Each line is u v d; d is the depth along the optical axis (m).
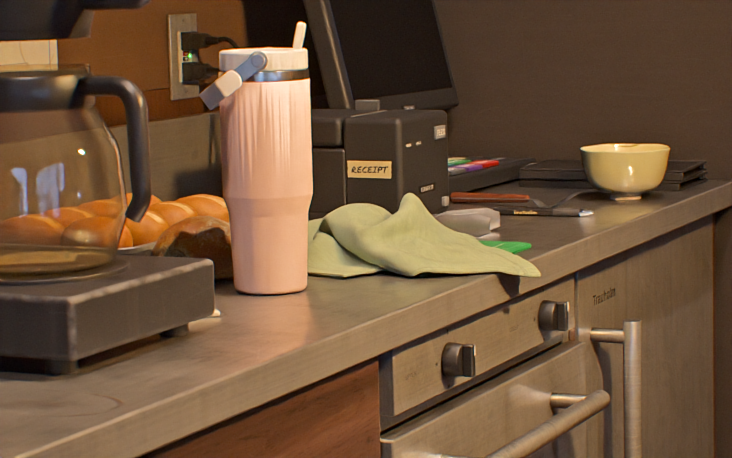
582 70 2.922
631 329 2.363
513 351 2.136
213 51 2.778
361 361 1.775
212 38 2.674
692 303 2.762
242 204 1.925
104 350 1.599
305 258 1.957
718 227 2.862
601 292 2.422
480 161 2.833
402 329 1.850
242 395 1.584
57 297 1.561
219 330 1.760
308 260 2.081
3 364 1.631
